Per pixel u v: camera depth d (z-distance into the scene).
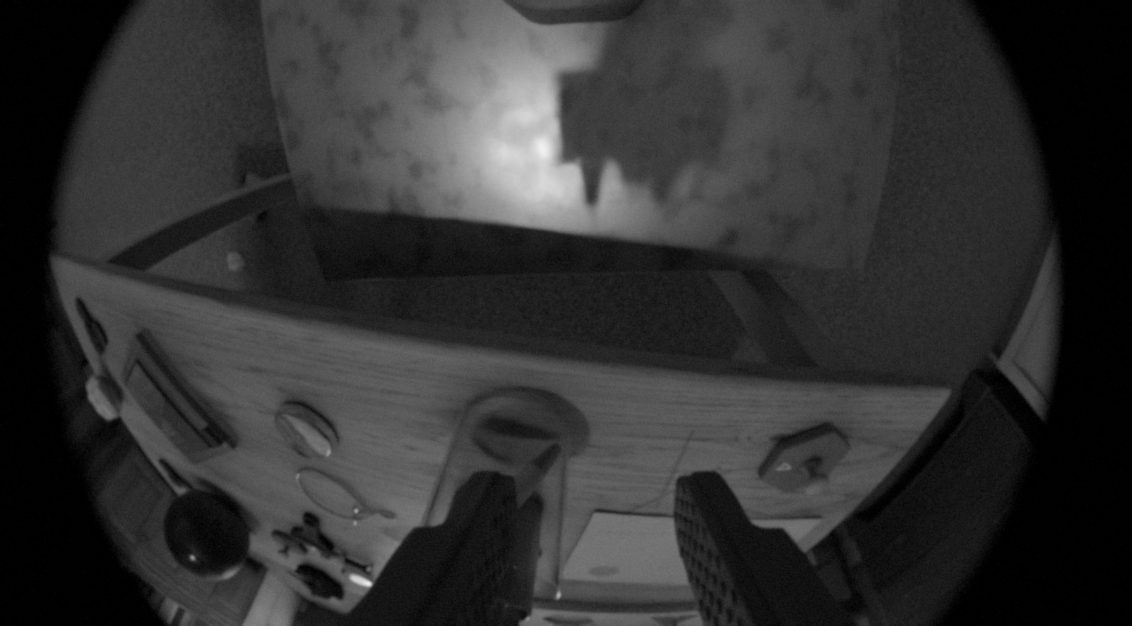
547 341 0.183
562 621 0.376
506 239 0.321
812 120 0.247
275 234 0.726
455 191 0.303
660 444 0.193
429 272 0.344
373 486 0.246
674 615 0.336
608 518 0.234
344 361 0.181
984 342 0.714
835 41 0.213
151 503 1.376
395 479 0.236
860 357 0.769
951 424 0.893
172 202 0.700
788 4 0.206
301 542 0.329
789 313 0.314
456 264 0.337
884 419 0.177
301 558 0.404
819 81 0.231
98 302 0.194
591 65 0.248
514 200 0.303
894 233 0.610
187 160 0.642
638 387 0.173
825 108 0.241
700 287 0.713
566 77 0.253
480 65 0.252
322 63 0.253
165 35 0.480
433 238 0.326
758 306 0.347
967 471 0.668
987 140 0.462
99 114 0.555
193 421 0.225
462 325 0.804
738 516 0.057
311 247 0.736
